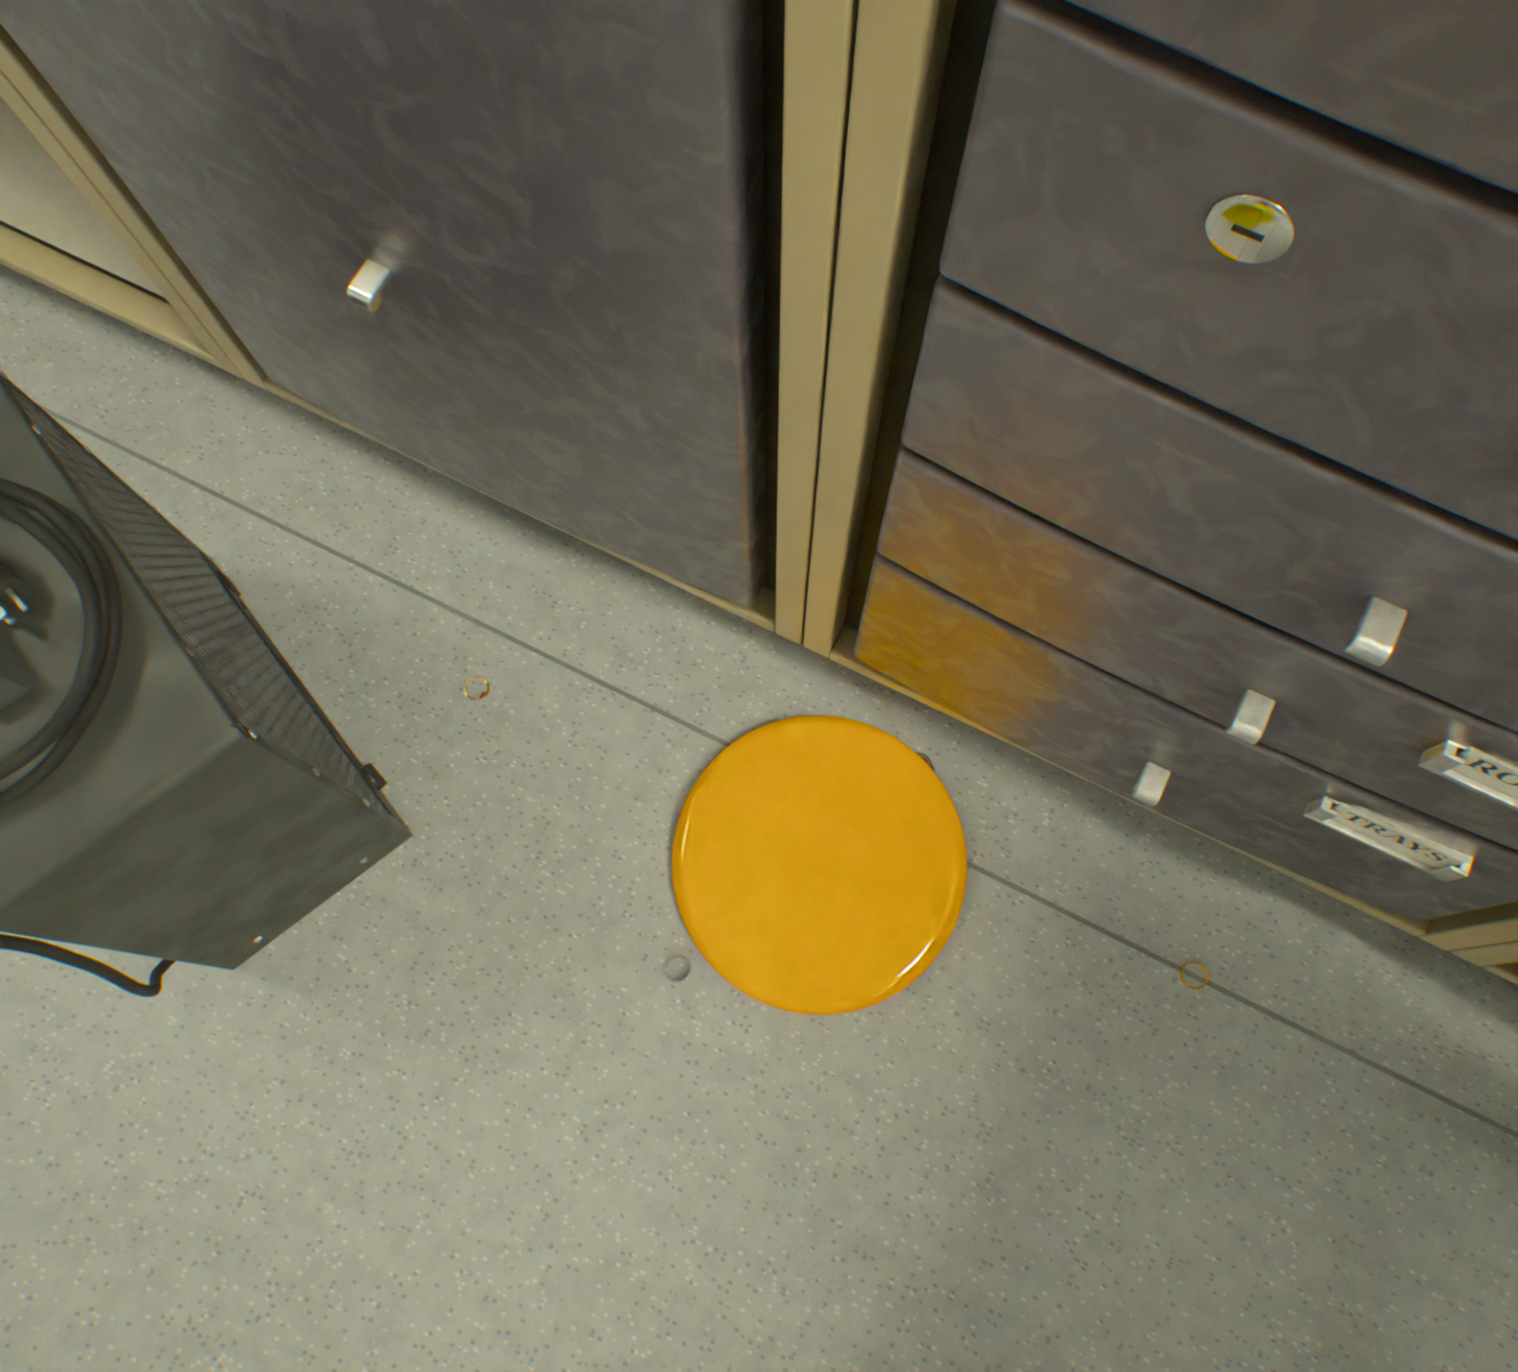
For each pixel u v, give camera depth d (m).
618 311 0.539
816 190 0.413
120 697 0.619
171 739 0.612
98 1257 0.811
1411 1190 0.829
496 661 0.942
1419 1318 0.805
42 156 0.969
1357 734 0.560
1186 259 0.351
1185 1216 0.823
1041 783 0.915
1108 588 0.548
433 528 0.977
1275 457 0.409
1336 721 0.558
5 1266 0.809
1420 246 0.306
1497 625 0.433
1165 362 0.394
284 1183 0.825
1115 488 0.473
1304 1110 0.844
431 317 0.631
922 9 0.326
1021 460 0.491
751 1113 0.841
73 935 0.658
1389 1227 0.821
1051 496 0.503
